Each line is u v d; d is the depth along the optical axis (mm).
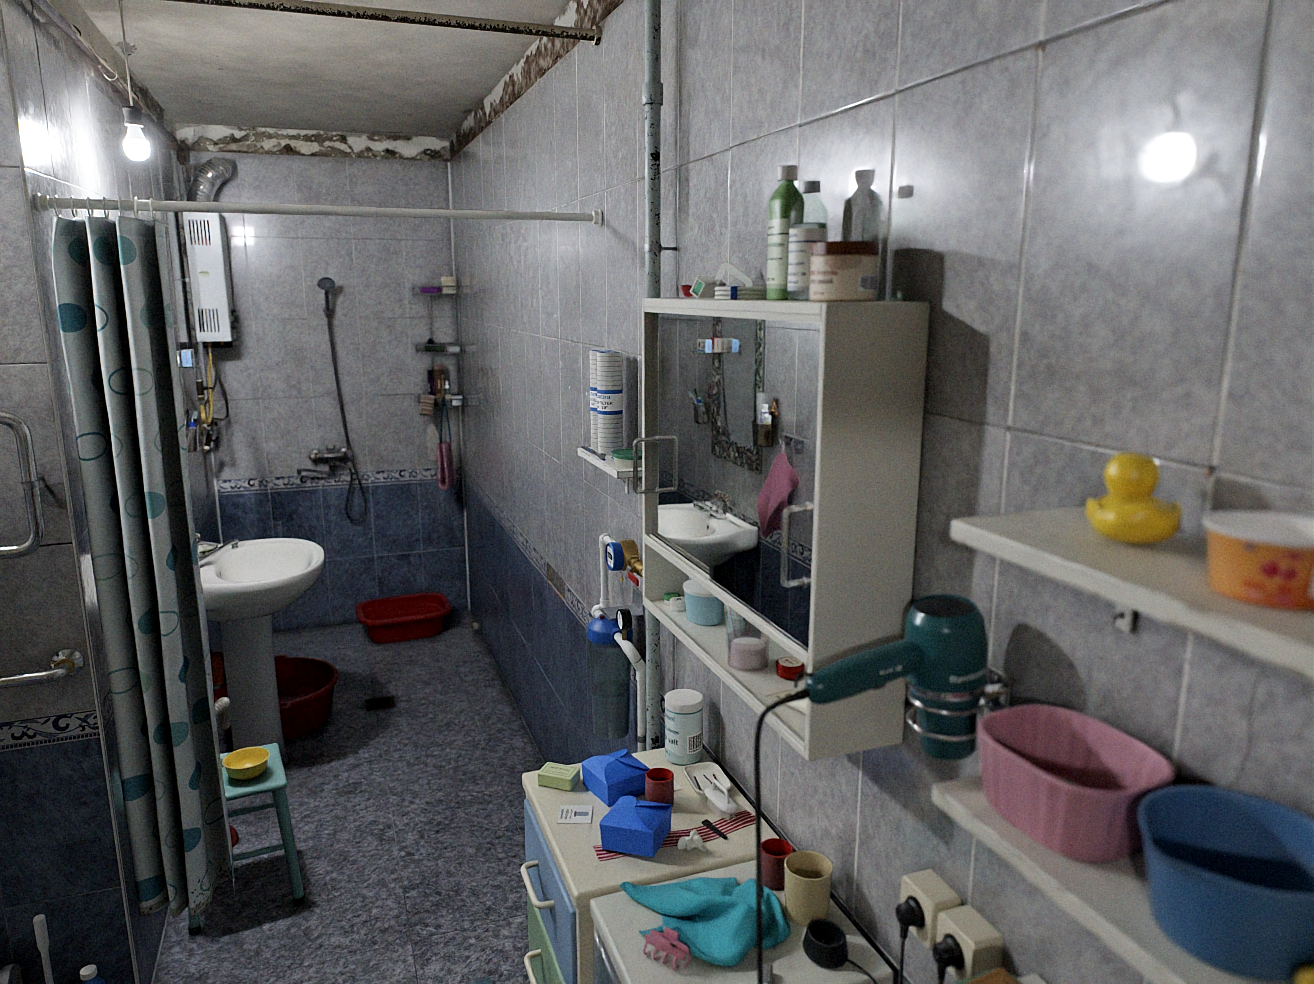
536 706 3647
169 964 2502
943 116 1086
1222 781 804
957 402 1100
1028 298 980
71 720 2116
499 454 4006
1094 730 902
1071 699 964
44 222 1995
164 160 3818
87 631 2090
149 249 2077
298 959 2521
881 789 1322
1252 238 742
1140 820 719
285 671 4130
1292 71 703
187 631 2256
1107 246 877
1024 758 936
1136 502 769
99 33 2761
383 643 4783
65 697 2101
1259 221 736
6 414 1879
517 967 2490
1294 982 664
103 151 2650
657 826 1555
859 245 1130
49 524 2020
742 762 1780
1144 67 824
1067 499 949
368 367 4806
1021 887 1057
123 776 2206
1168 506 768
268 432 4701
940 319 1119
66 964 2221
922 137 1125
